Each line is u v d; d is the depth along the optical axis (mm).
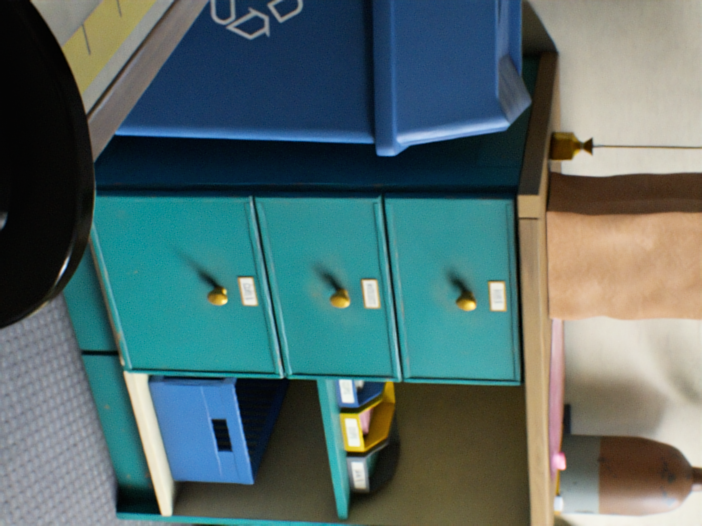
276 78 2033
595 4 2695
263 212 2416
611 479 3168
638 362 3219
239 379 3251
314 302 2524
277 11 2010
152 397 2831
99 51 359
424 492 2965
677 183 2500
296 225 2425
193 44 2047
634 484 3159
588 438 3249
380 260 2439
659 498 3166
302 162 2467
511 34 2376
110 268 2549
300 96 2031
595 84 2800
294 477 3041
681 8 2673
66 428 2724
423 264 2434
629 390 3275
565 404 3329
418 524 2883
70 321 2732
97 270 2582
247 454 2888
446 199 2339
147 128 2092
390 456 3026
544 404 2559
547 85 2631
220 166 2471
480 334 2511
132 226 2482
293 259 2471
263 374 2648
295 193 2393
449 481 2988
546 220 2457
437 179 2365
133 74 384
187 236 2476
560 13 2717
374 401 2832
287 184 2398
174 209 2444
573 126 2866
